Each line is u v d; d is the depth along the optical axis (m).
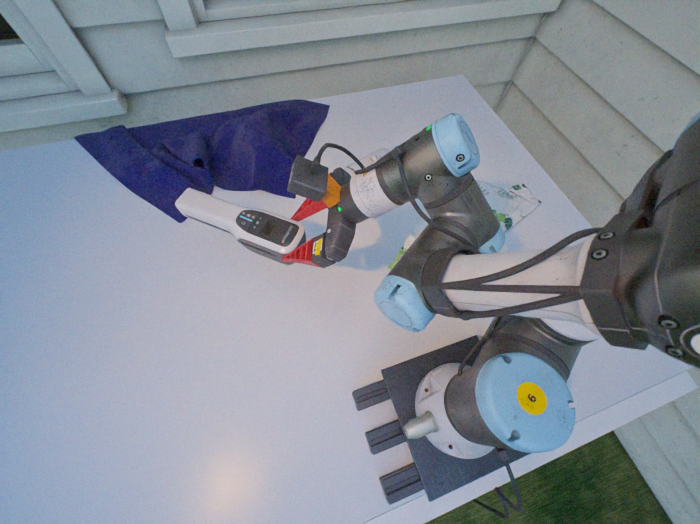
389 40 1.010
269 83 1.009
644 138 0.940
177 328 0.543
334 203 0.394
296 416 0.487
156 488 0.434
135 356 0.517
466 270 0.247
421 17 0.928
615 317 0.157
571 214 0.717
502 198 0.724
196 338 0.536
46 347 0.516
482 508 1.153
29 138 0.909
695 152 0.175
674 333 0.140
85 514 0.417
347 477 0.452
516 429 0.278
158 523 0.416
